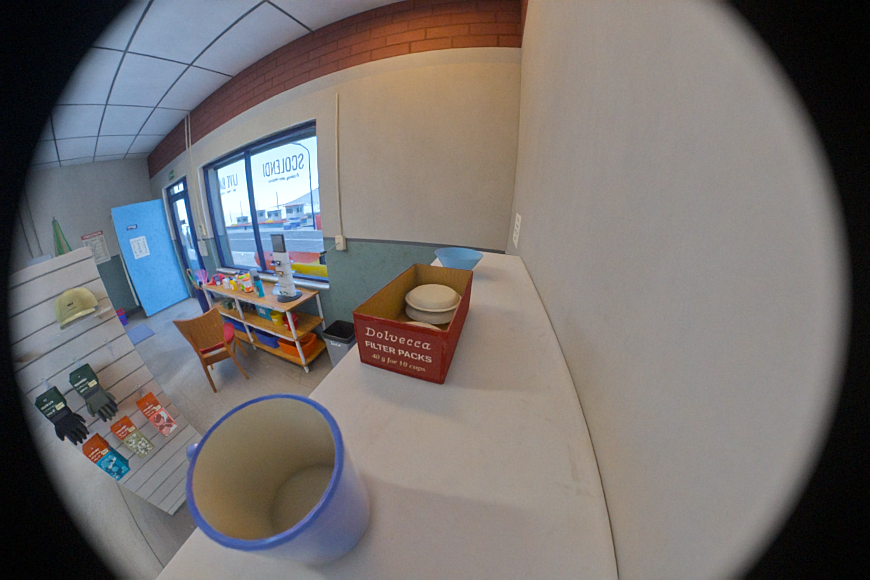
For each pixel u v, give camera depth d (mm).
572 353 259
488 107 1089
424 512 119
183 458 758
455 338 272
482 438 177
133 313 2515
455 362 274
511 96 1021
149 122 1293
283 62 1164
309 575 70
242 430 93
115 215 1678
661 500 66
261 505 91
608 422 148
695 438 63
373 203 1557
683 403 79
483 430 185
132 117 1010
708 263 75
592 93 200
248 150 1714
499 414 201
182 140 1775
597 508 106
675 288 102
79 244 1339
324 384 227
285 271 1759
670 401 89
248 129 1514
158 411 602
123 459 387
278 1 620
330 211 1676
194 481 52
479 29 852
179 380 1565
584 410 194
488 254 811
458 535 104
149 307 2523
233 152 1750
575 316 270
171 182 2178
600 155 207
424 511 120
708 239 74
